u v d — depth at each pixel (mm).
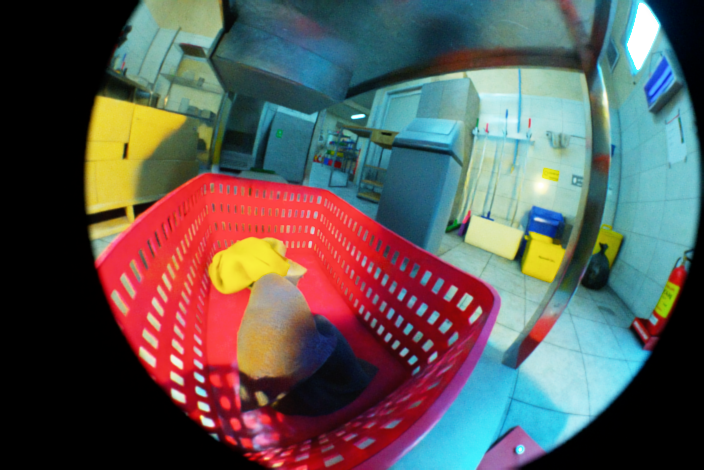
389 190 898
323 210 447
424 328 174
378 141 2165
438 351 139
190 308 69
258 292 161
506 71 1610
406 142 865
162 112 211
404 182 850
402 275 227
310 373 74
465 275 170
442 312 169
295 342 102
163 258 53
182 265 88
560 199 1146
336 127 11909
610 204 709
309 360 86
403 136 889
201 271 137
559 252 671
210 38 858
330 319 231
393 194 881
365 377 118
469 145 1799
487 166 1765
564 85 1084
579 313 323
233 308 149
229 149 1427
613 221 656
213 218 238
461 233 1523
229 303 152
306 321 132
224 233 261
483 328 83
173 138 309
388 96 3261
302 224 424
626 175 532
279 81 395
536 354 220
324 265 378
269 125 2024
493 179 1701
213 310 117
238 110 1573
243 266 191
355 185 3407
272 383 54
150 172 199
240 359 65
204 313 95
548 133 1274
